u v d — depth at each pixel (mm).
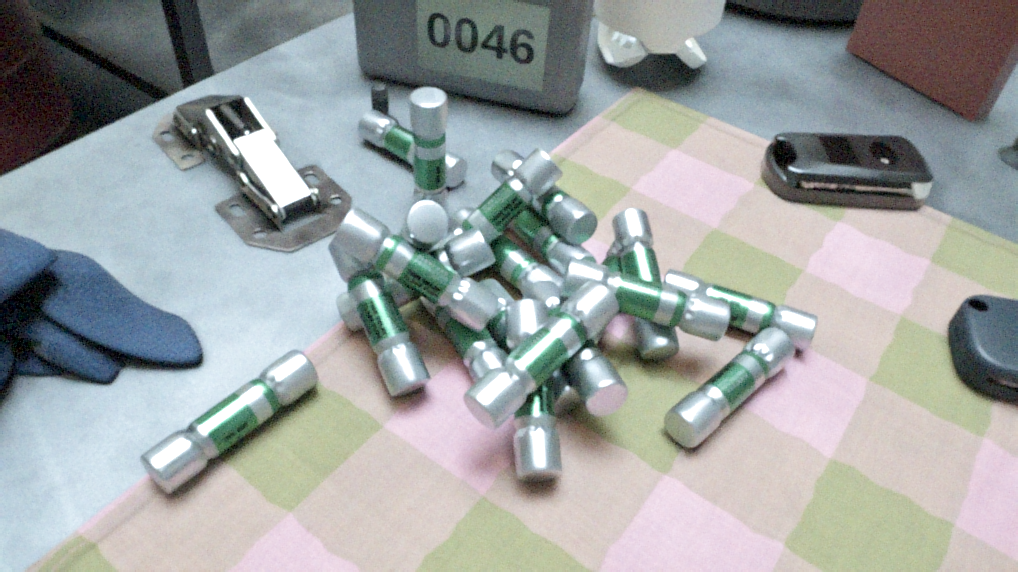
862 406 251
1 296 222
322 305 268
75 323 237
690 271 291
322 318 264
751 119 371
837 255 303
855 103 389
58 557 198
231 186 311
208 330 257
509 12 329
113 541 202
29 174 308
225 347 252
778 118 374
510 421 238
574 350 221
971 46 370
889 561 212
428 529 211
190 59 1542
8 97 1406
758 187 331
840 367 262
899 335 274
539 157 263
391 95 366
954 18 372
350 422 234
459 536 210
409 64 361
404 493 218
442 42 347
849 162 321
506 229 300
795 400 251
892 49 404
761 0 440
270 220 295
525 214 284
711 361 260
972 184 346
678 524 216
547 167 263
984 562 214
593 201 317
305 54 388
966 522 222
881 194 321
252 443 226
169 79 2028
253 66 377
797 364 261
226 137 297
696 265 294
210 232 291
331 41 399
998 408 253
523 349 215
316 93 363
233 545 204
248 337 256
